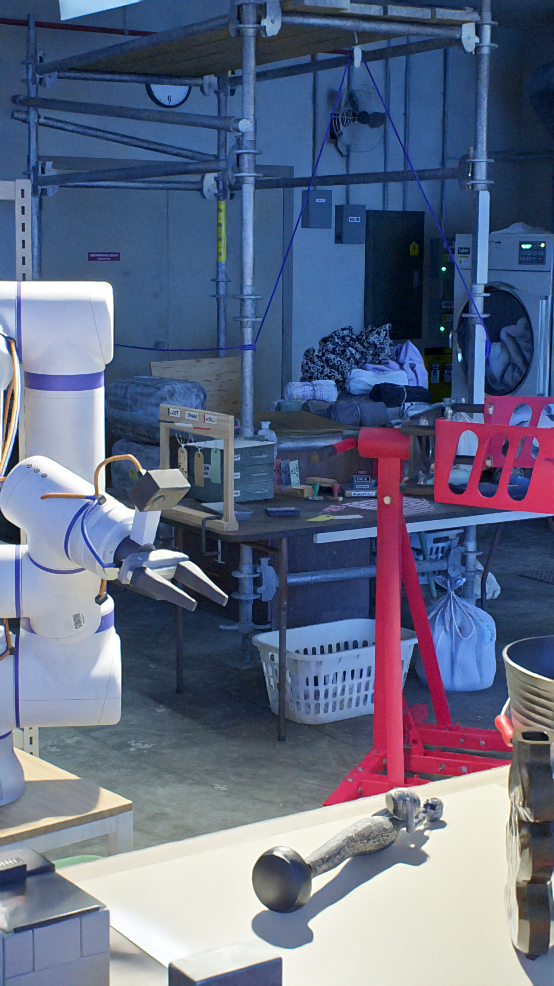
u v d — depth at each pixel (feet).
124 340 34.502
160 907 6.162
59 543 6.884
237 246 35.781
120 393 25.813
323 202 36.563
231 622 23.701
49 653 8.745
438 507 19.258
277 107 35.922
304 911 6.138
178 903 6.201
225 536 17.369
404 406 26.659
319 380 27.625
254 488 19.460
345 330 30.432
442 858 6.680
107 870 6.533
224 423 17.425
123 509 6.873
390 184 37.958
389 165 37.869
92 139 33.491
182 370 28.627
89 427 8.589
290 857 6.047
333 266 37.350
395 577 15.816
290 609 22.992
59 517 6.860
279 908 6.065
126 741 18.015
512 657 7.235
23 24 29.763
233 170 20.583
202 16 34.559
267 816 15.701
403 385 27.447
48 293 8.446
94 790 9.107
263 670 19.155
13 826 8.536
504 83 39.499
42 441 8.563
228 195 28.837
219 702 19.575
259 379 36.576
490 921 6.062
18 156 32.620
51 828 8.595
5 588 7.096
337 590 23.422
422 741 17.168
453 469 20.720
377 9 20.597
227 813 15.773
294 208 36.532
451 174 22.519
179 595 6.552
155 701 19.593
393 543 15.898
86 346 8.471
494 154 39.618
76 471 8.592
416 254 38.488
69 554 6.877
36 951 5.116
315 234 36.948
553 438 13.900
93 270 33.870
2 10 32.021
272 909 6.085
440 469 14.560
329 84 36.620
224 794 16.315
